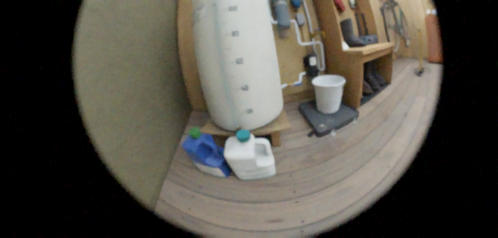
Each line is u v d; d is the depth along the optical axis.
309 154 0.328
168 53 0.681
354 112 0.439
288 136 0.504
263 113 0.441
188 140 0.272
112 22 0.108
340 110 0.530
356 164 0.142
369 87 0.546
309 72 0.815
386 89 0.449
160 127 0.339
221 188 0.187
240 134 0.281
